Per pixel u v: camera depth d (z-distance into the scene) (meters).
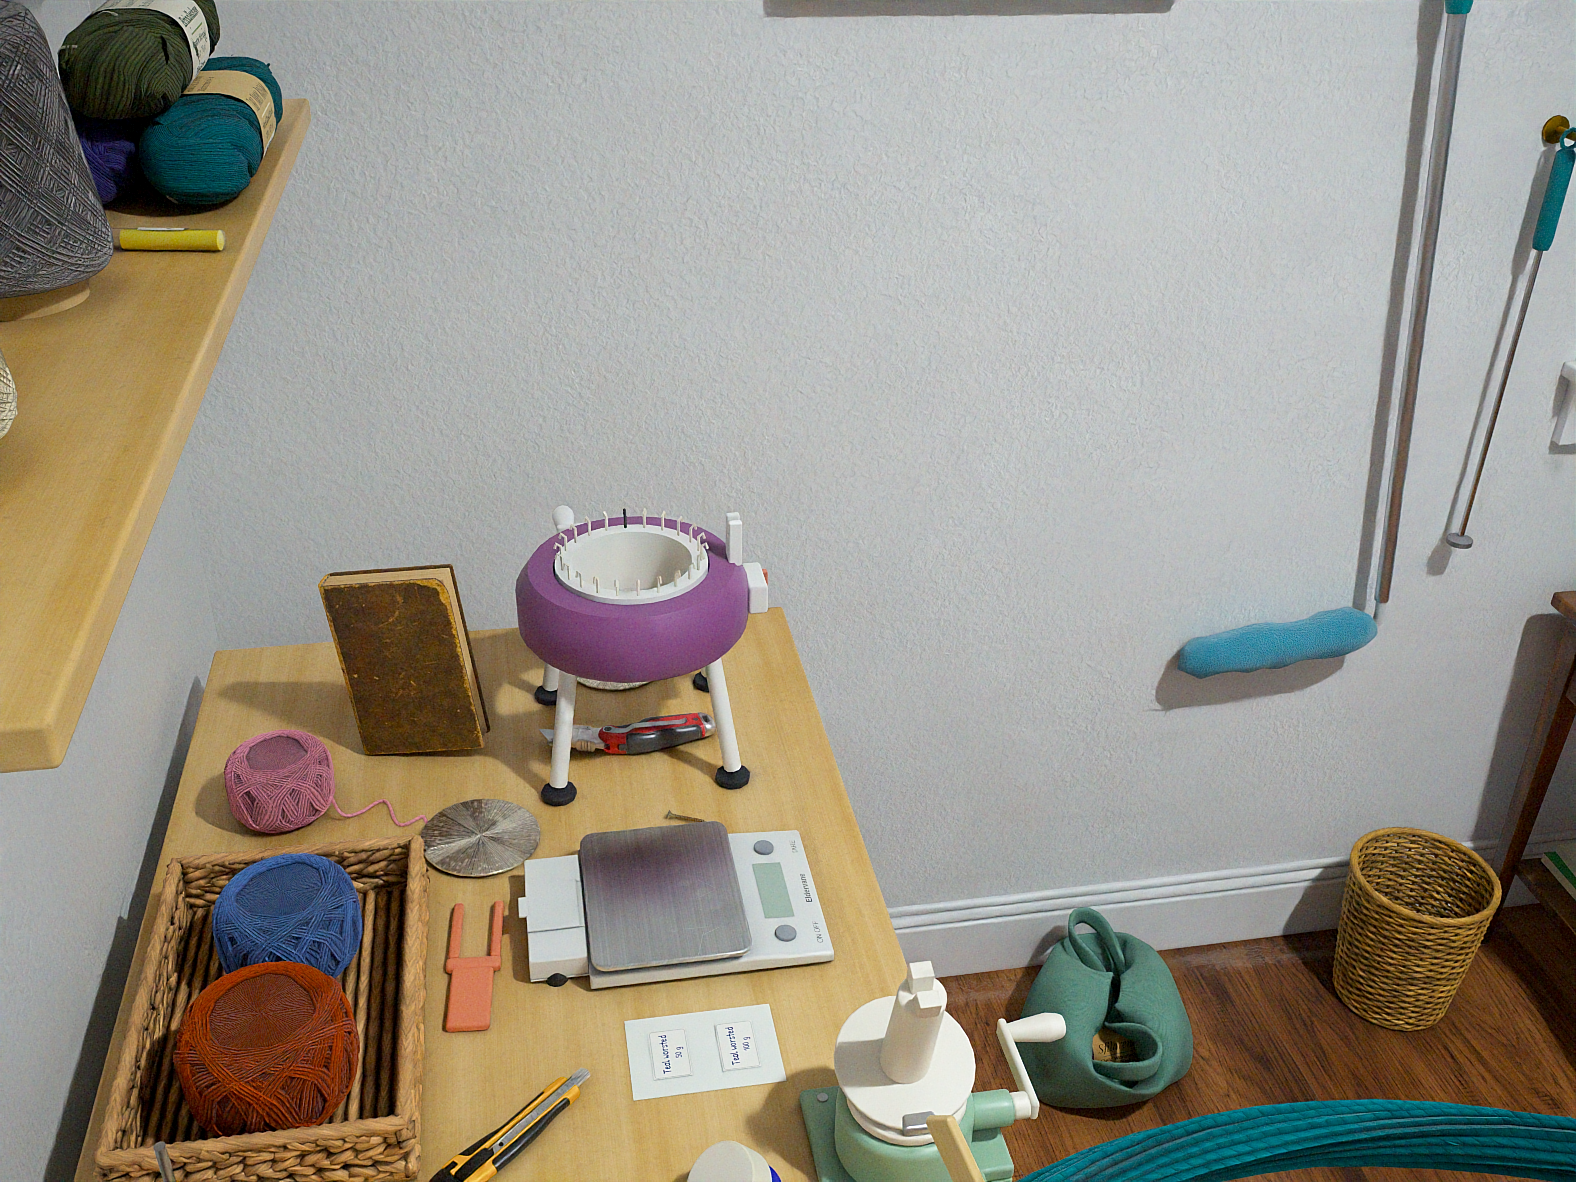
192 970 1.142
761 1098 1.056
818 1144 1.008
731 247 1.581
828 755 1.405
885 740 1.953
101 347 0.766
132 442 0.668
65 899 1.110
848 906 1.228
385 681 1.351
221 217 0.963
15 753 0.487
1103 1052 1.984
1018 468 1.781
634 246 1.562
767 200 1.563
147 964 1.076
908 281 1.636
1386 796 2.172
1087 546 1.856
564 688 1.297
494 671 1.518
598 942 1.145
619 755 1.400
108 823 1.232
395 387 1.593
